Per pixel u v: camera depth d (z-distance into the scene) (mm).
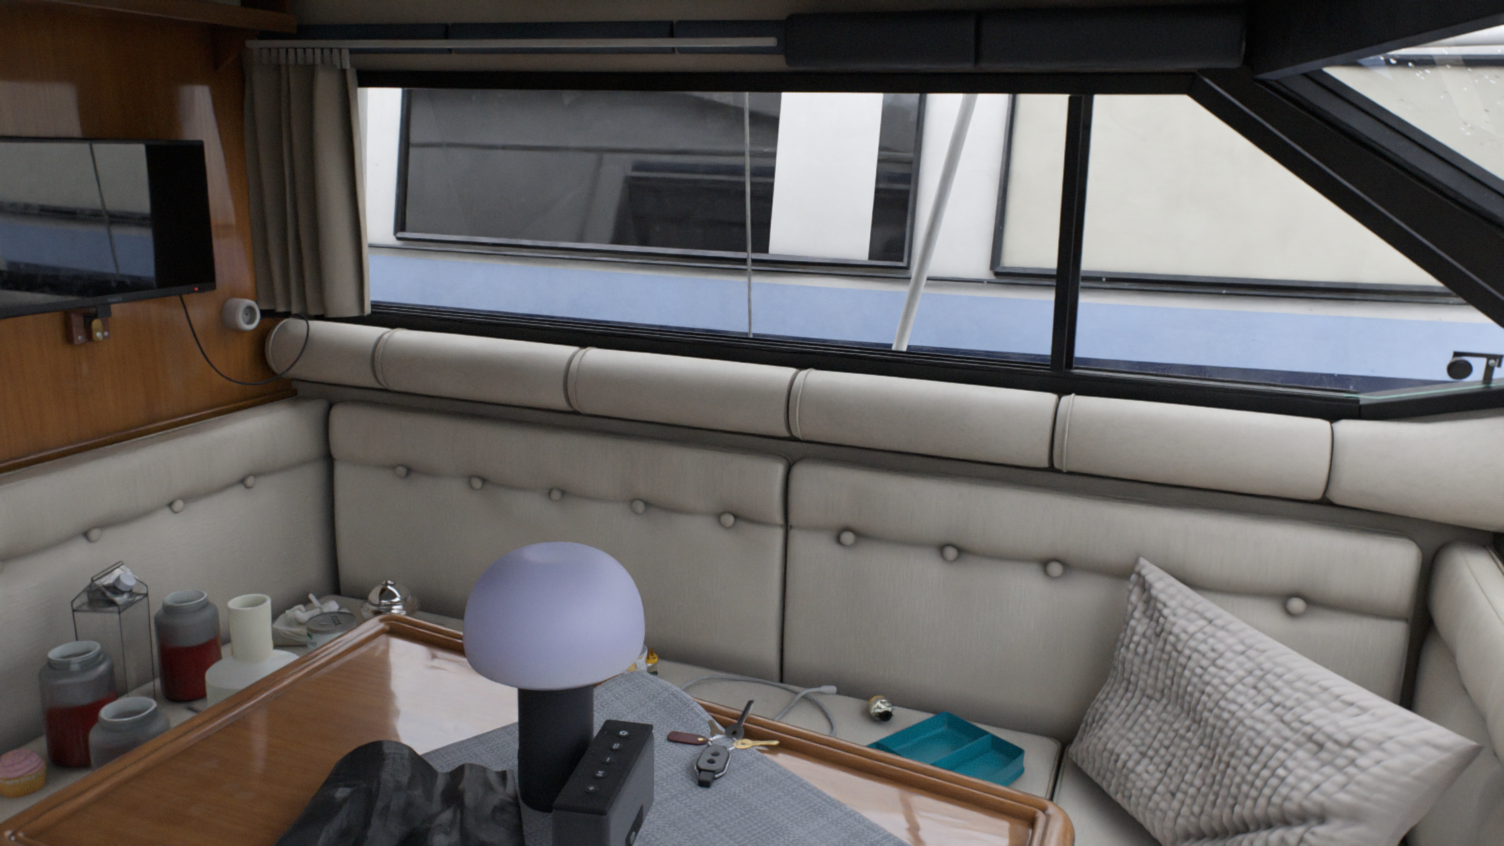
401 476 2340
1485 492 1595
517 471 2211
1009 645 1916
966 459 1992
